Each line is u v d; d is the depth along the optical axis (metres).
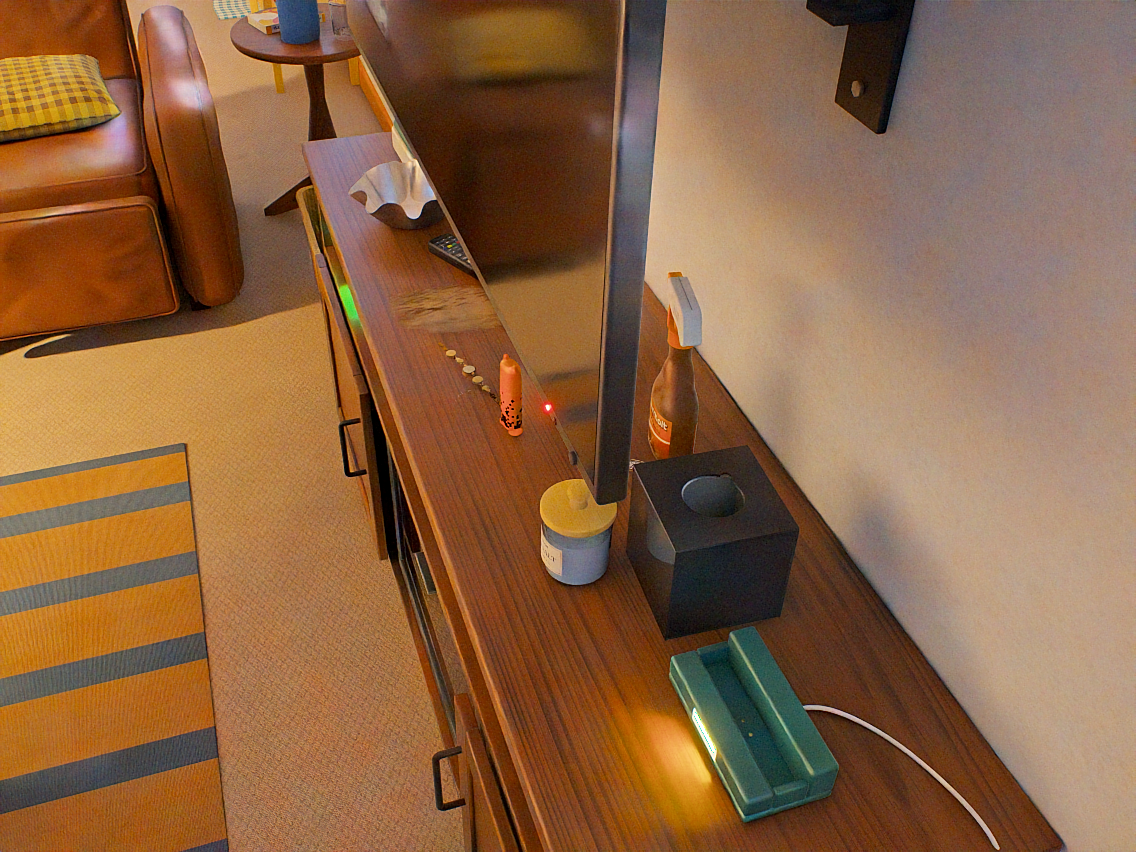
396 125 1.953
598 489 0.850
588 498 1.129
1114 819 0.890
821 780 0.955
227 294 2.749
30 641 2.010
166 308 2.686
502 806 1.227
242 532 2.247
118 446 2.449
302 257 3.103
